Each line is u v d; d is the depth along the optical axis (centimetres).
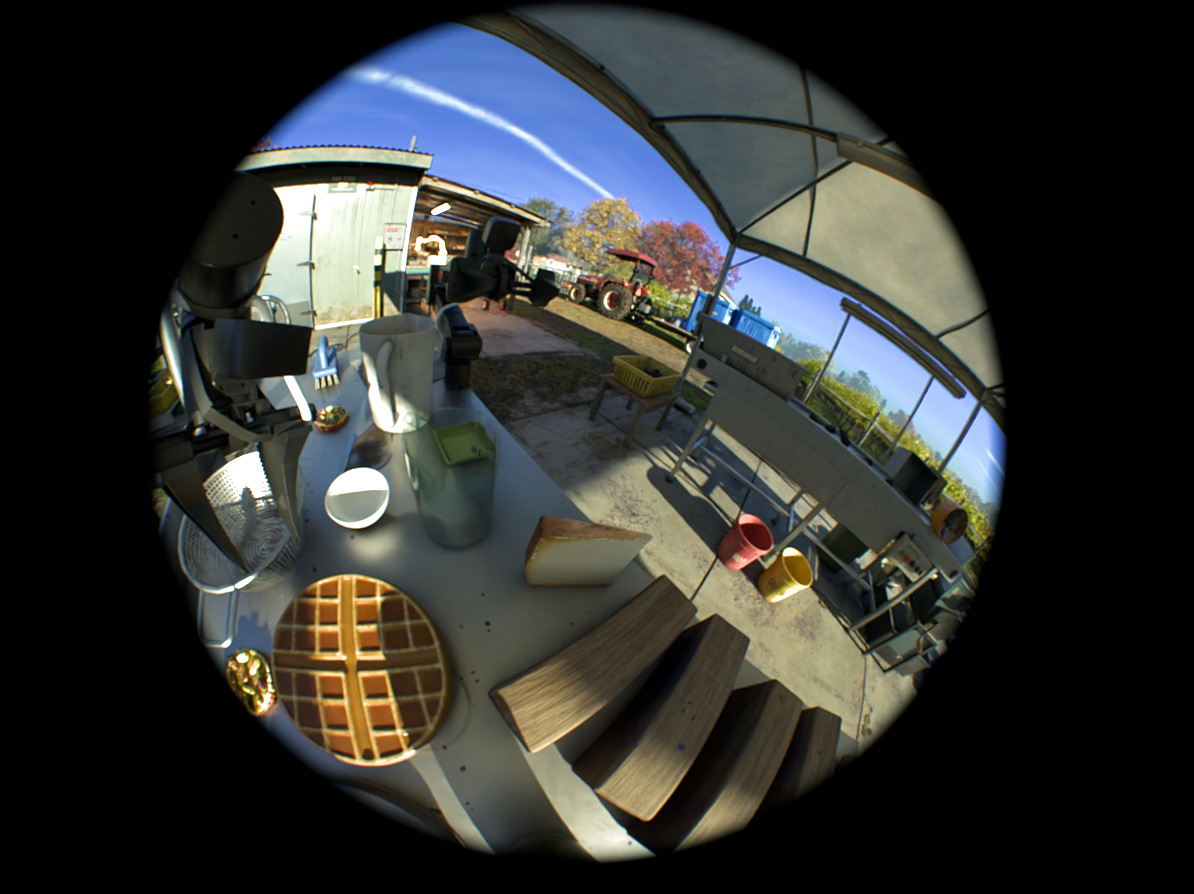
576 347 407.9
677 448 231.1
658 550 133.6
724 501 183.6
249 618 8.1
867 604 100.6
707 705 12.0
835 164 50.3
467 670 16.1
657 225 2017.0
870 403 559.5
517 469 40.2
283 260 156.0
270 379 35.9
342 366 49.5
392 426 32.3
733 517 170.1
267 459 10.5
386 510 26.8
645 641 17.0
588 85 46.0
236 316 5.7
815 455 106.9
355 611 13.9
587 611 24.5
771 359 115.1
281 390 34.9
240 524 14.0
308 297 214.7
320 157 93.9
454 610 20.7
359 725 6.7
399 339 29.5
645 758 8.5
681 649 19.1
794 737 8.3
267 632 8.6
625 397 292.7
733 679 13.9
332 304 254.1
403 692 10.5
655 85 45.3
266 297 57.3
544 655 19.4
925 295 58.0
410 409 37.3
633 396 190.4
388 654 12.4
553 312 628.8
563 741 12.3
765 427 127.5
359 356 55.7
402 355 31.2
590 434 212.2
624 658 15.5
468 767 8.3
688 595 111.6
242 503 15.8
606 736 12.4
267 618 9.6
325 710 6.0
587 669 14.4
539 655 19.3
